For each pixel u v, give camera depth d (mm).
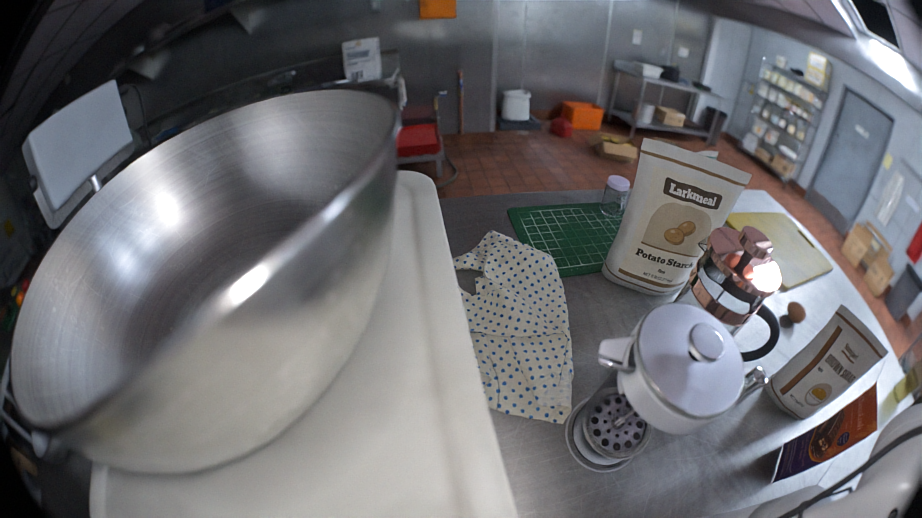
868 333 151
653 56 3434
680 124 3670
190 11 1472
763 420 278
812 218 2498
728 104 4003
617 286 500
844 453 157
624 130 3940
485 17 2320
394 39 2342
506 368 389
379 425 174
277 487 131
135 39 1299
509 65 3445
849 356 173
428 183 394
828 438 140
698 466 258
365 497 137
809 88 2245
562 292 477
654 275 445
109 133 243
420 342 224
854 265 1729
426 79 2667
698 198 354
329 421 172
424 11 2076
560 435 320
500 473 149
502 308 441
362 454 158
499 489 142
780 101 2745
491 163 2878
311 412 175
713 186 340
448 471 153
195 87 2043
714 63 3461
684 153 342
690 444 284
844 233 2200
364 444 163
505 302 441
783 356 350
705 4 2751
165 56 1651
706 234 376
